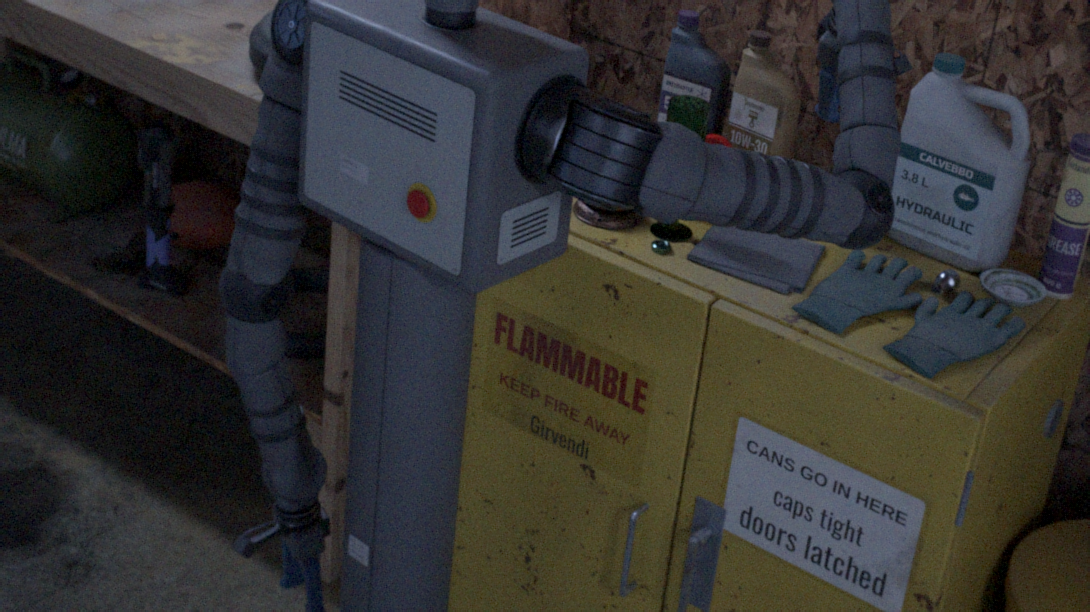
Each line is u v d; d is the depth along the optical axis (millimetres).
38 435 3094
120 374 3332
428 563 1997
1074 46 2334
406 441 1905
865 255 2204
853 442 1978
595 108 1666
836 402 1976
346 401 2665
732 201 1746
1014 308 2146
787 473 2050
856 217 1842
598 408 2211
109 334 3474
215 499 2979
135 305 2945
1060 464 2531
